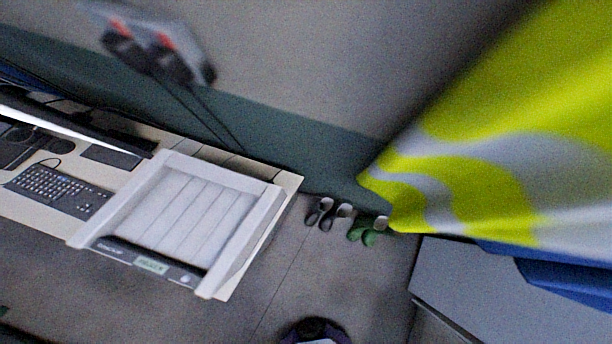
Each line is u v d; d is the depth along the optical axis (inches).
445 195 9.41
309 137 15.12
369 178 13.41
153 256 13.48
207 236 14.63
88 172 22.06
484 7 4.47
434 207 9.48
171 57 8.56
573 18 2.69
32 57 18.62
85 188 20.59
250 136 19.91
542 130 4.96
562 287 13.41
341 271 45.62
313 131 13.84
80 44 12.80
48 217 20.03
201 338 39.39
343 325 41.67
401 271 46.41
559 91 3.09
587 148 4.66
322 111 10.94
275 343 39.81
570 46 2.71
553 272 13.83
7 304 39.55
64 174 21.18
